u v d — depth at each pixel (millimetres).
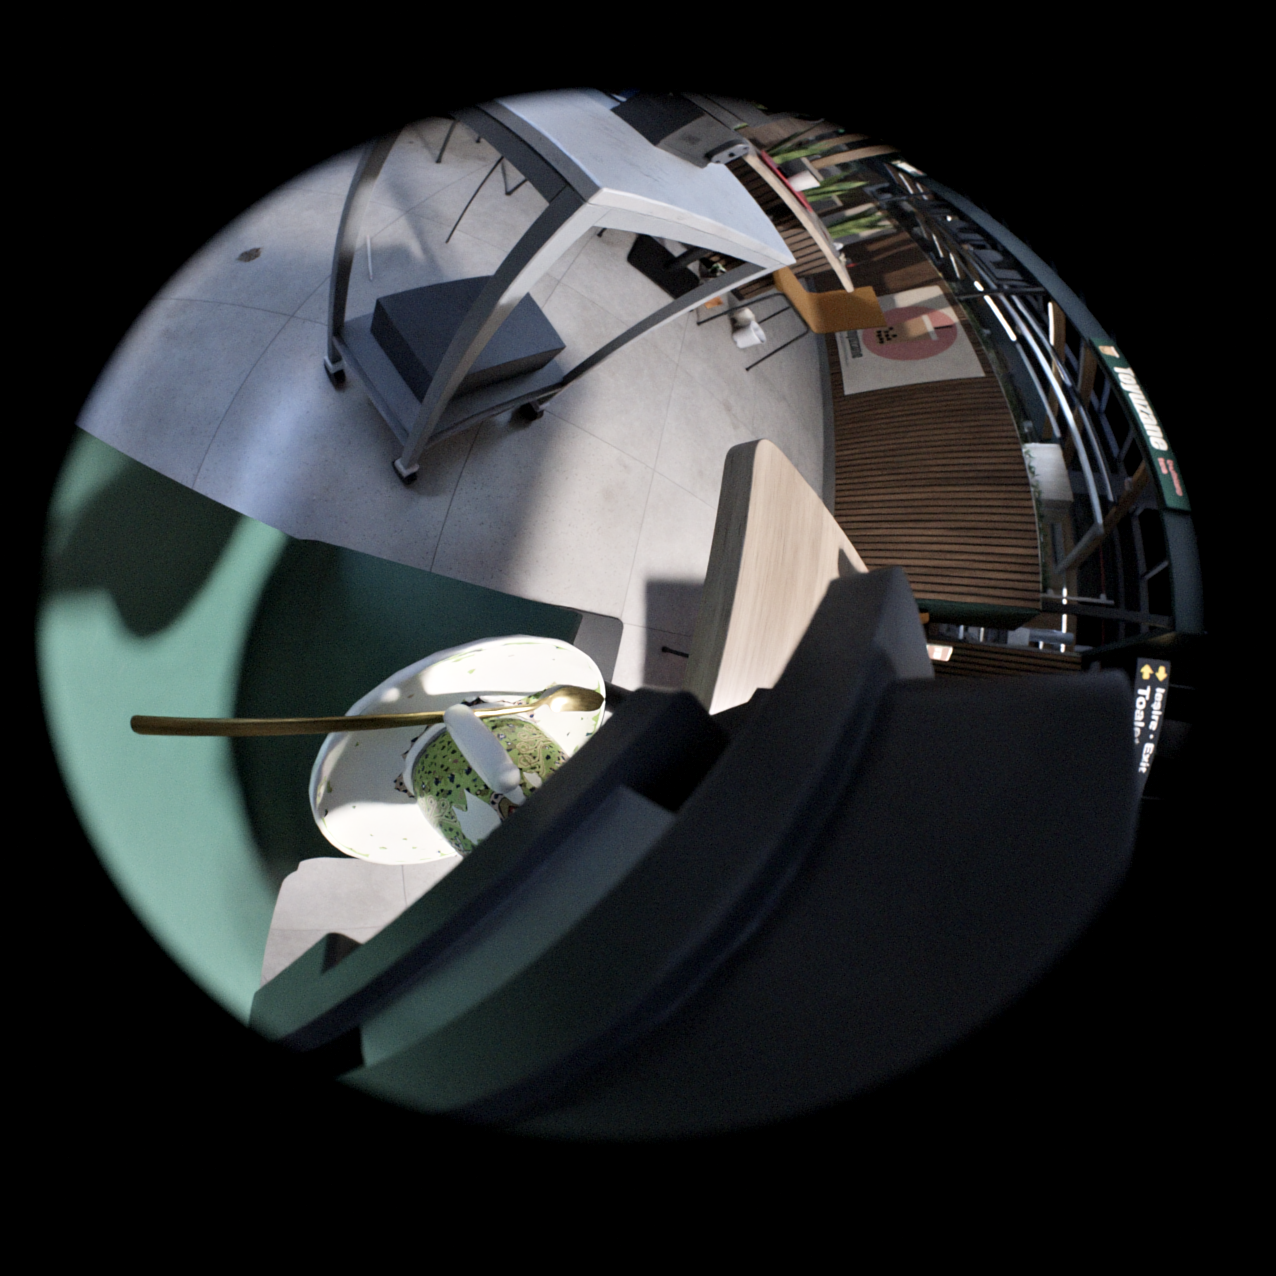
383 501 639
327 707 285
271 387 405
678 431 1206
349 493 587
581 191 87
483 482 784
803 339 2126
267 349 362
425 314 359
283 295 320
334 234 303
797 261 1022
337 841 66
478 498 783
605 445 1002
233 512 106
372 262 422
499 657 93
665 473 1183
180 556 79
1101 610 789
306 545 219
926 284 1383
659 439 1147
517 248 137
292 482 499
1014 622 1410
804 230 800
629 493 1087
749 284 1302
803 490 266
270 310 319
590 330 893
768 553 229
